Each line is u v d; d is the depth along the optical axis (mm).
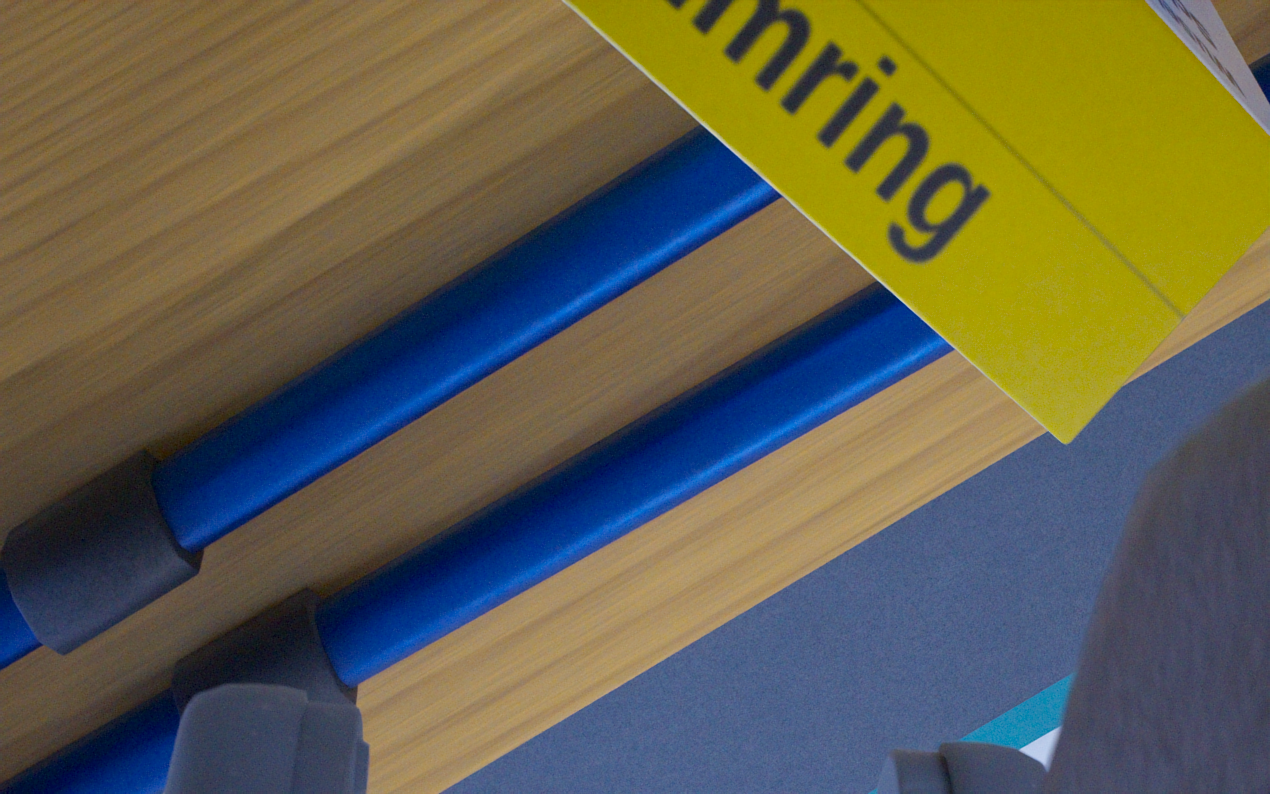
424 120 488
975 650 1630
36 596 500
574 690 574
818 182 370
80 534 499
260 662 527
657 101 499
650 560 560
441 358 495
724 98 359
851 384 522
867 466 561
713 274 524
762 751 1629
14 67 461
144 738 532
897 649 1612
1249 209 393
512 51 485
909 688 1633
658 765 1613
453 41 480
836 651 1600
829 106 364
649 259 494
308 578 538
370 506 532
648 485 525
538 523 525
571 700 575
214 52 469
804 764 1645
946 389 555
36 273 484
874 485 565
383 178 492
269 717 164
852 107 365
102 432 506
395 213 497
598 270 493
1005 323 393
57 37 460
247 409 504
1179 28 376
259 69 473
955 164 375
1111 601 55
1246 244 397
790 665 1596
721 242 520
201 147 479
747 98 360
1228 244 396
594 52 489
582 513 525
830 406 525
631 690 1573
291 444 498
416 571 528
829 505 564
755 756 1630
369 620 528
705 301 527
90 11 459
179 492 500
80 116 469
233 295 497
